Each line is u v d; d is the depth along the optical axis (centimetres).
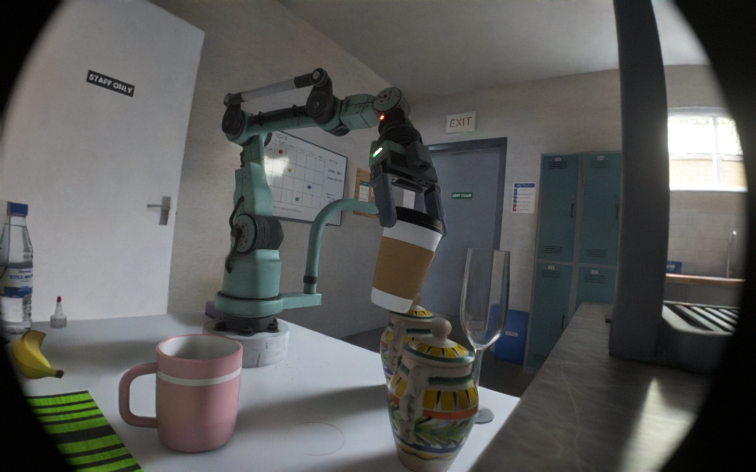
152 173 158.9
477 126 345.3
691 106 229.6
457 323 354.9
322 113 45.8
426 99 386.0
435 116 376.8
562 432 9.0
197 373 27.5
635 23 17.3
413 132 39.4
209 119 203.3
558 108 297.4
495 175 345.0
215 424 28.3
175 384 27.1
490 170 348.7
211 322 54.9
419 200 377.9
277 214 247.6
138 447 26.7
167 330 61.0
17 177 109.7
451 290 362.7
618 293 17.2
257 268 51.8
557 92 298.7
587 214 238.1
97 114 134.8
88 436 25.8
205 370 27.8
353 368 53.6
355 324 332.5
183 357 33.3
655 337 15.8
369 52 299.4
